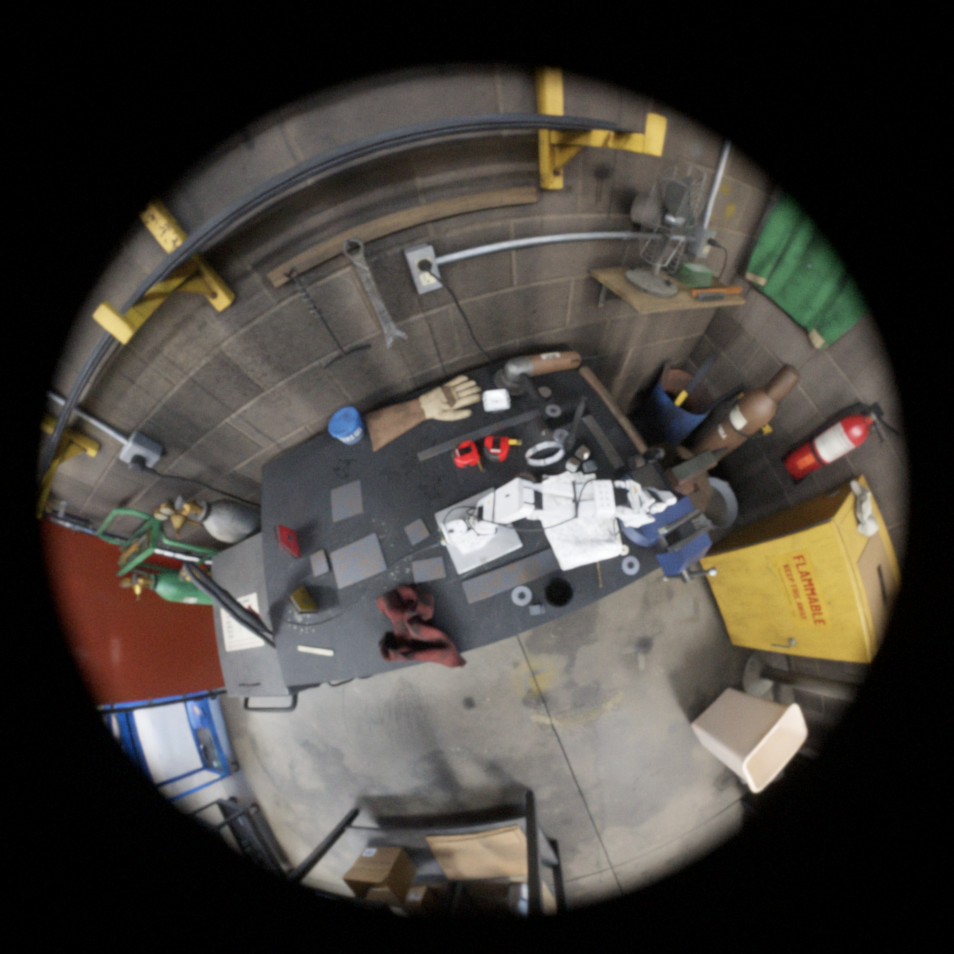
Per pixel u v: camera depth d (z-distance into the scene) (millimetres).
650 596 1208
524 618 529
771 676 745
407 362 768
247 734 1103
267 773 972
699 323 928
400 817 857
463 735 1072
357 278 479
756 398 765
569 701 1076
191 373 450
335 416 728
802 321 441
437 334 711
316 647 554
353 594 597
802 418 642
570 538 539
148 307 162
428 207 364
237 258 304
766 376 758
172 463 633
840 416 428
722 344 926
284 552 666
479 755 1015
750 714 613
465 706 1139
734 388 890
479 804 877
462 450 663
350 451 757
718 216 404
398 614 522
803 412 628
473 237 470
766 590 707
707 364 1045
